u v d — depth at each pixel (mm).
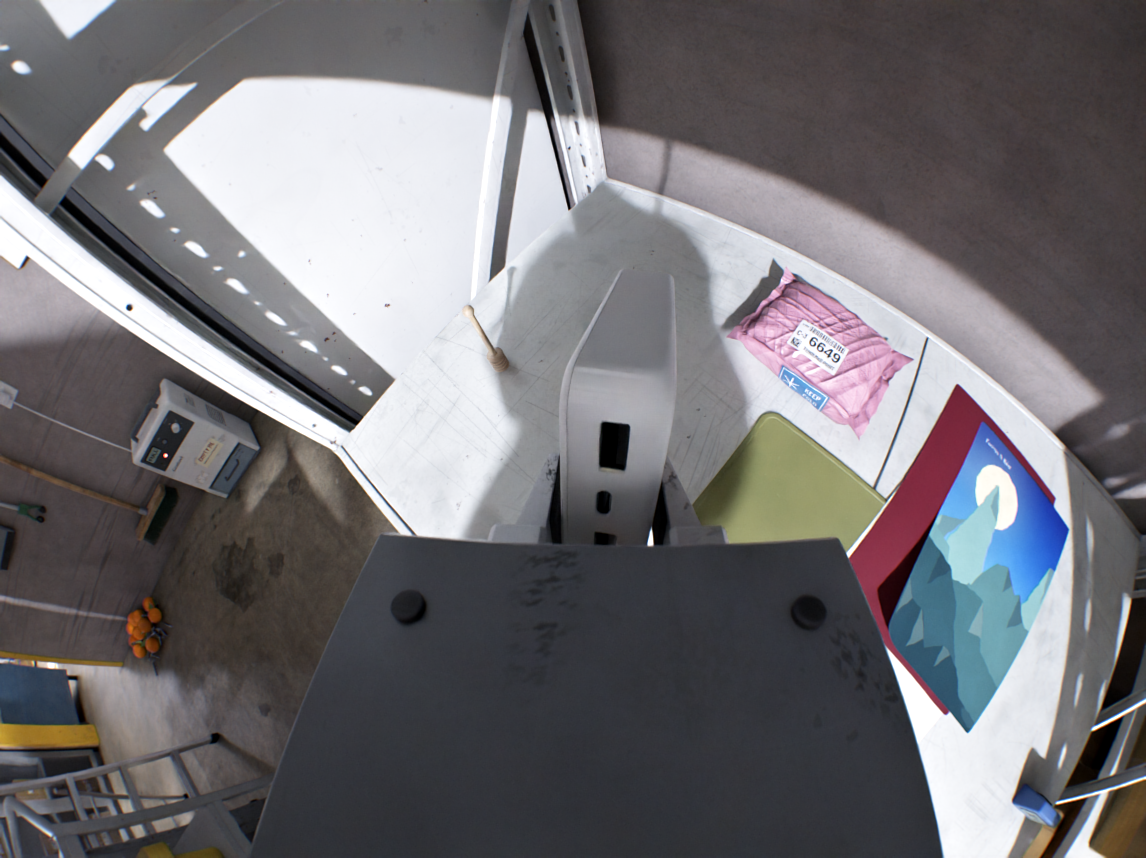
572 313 470
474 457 421
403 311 542
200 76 160
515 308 490
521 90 439
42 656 622
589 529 100
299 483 1272
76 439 745
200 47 124
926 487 311
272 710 954
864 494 326
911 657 254
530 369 450
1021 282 236
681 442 385
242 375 308
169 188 203
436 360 483
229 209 268
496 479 407
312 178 321
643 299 121
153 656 1090
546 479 113
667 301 120
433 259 528
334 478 1247
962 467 307
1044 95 94
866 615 51
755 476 356
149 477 1096
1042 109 105
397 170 396
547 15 339
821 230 413
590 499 94
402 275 503
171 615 1173
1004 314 279
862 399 331
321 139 300
